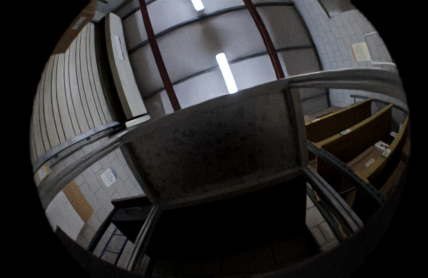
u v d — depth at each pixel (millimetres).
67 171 215
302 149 512
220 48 2350
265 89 444
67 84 999
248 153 557
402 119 574
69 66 969
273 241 875
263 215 837
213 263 841
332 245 582
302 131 489
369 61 978
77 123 1213
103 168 1585
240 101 459
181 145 547
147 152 558
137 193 2121
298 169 543
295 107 461
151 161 571
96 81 1672
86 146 1366
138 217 666
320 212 884
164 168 580
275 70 2372
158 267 847
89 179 1268
